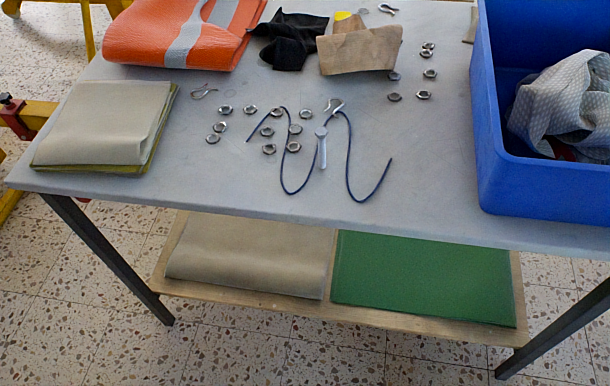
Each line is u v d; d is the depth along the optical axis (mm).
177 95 854
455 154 724
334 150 745
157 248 1586
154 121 780
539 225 635
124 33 878
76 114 799
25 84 2213
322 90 840
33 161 737
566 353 1289
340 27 902
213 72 891
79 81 898
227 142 770
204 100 841
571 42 779
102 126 779
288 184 706
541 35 779
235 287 1242
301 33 943
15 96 2160
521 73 832
